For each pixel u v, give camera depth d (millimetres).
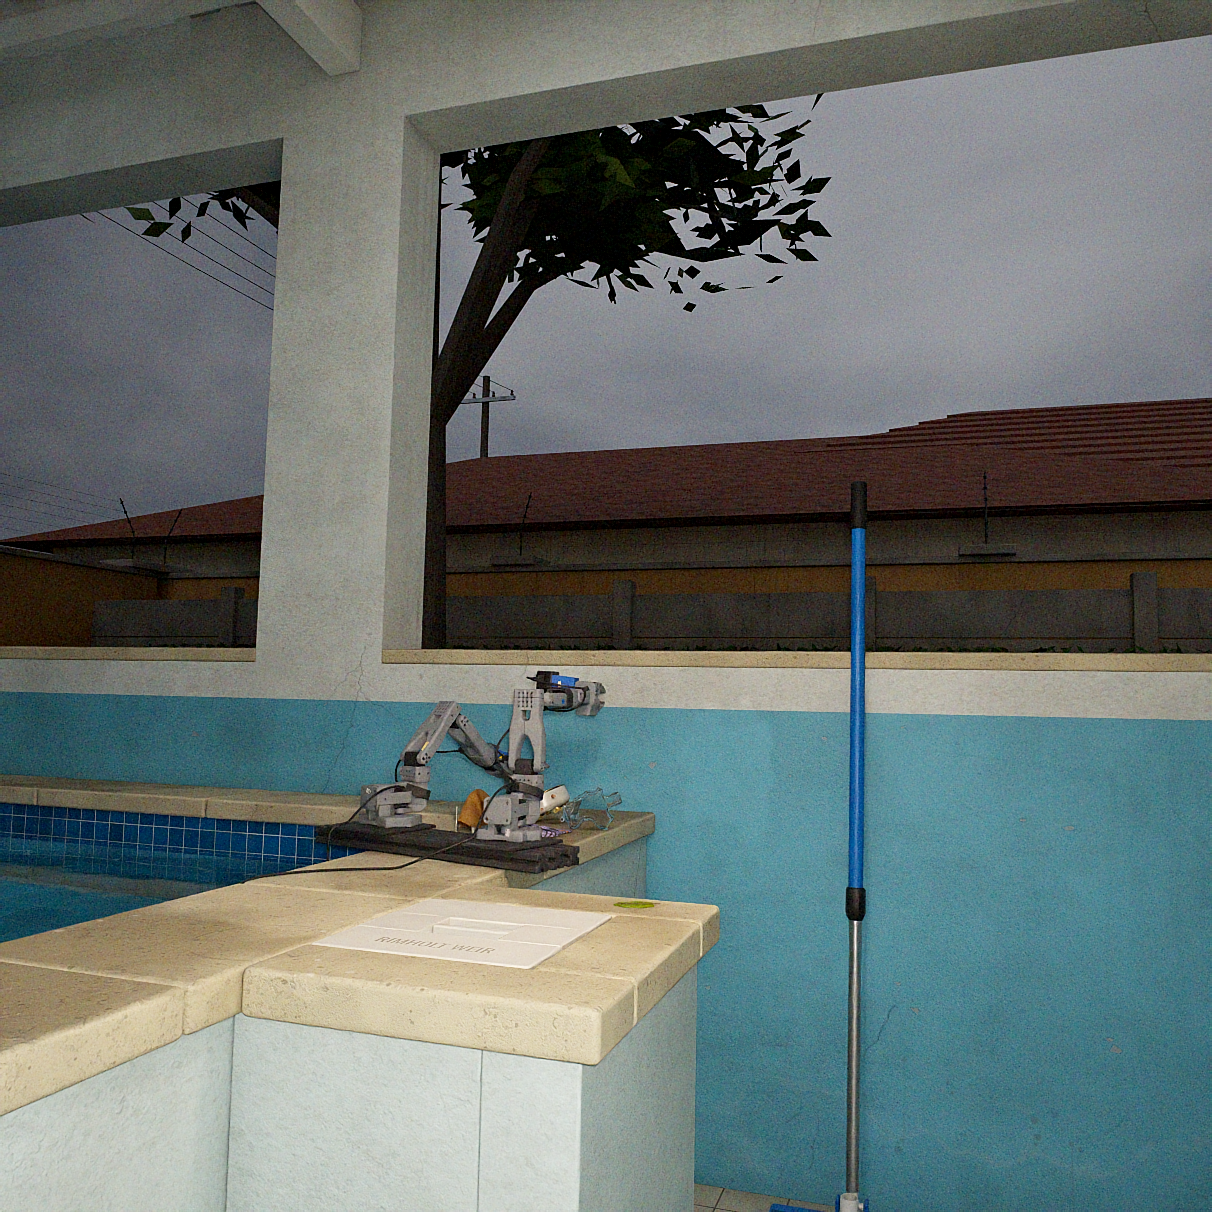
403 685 2749
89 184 3344
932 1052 2261
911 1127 2260
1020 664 2275
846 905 2272
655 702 2529
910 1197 2247
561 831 2075
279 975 1014
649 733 2527
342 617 2826
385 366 2856
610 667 2573
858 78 2694
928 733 2325
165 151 3176
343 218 2946
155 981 978
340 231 2945
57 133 3327
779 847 2405
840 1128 2306
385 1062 996
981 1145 2213
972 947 2255
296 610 2874
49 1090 808
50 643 8162
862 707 2336
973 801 2282
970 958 2255
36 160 3345
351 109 2973
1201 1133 2087
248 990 1022
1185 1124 2097
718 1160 2382
